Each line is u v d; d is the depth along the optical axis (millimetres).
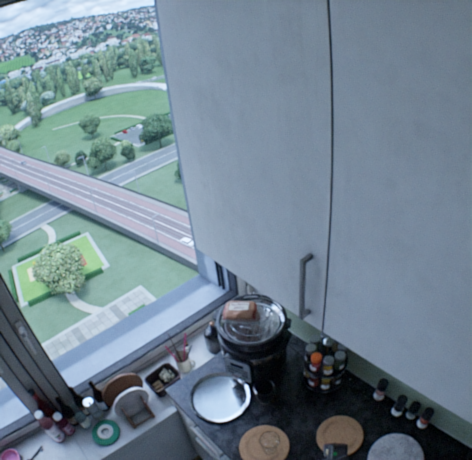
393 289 768
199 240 1389
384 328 837
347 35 591
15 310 1336
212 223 1259
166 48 1025
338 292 918
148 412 1698
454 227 592
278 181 917
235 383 1596
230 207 1133
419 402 1279
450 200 579
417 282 708
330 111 703
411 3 469
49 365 1531
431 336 727
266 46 746
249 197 1038
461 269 610
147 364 1959
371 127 647
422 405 1282
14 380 1420
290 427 1382
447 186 573
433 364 749
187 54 964
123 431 1620
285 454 1272
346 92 654
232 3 754
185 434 1895
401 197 661
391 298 783
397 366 849
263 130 877
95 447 1538
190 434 1838
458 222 581
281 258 1044
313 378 1465
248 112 888
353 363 1535
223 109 955
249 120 899
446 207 591
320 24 620
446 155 551
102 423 1641
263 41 745
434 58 489
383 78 580
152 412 1698
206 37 874
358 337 926
